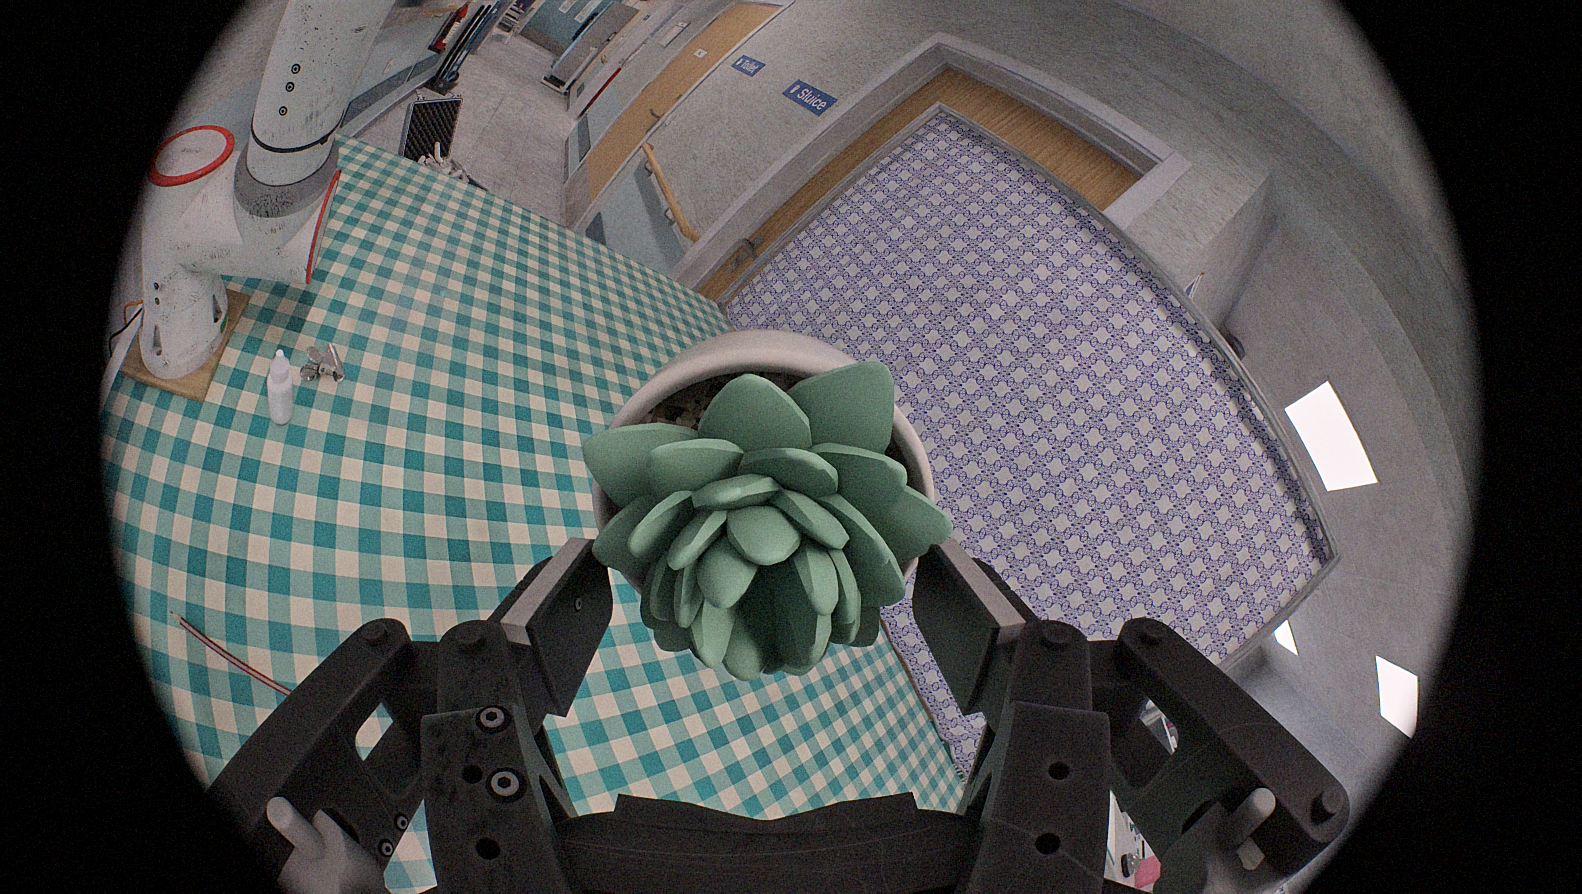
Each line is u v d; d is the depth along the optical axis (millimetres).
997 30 972
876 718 657
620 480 86
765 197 1470
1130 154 748
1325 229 369
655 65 2719
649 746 367
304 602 176
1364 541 663
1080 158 888
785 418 82
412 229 497
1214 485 542
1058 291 786
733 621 79
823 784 478
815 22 1562
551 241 824
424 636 266
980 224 915
